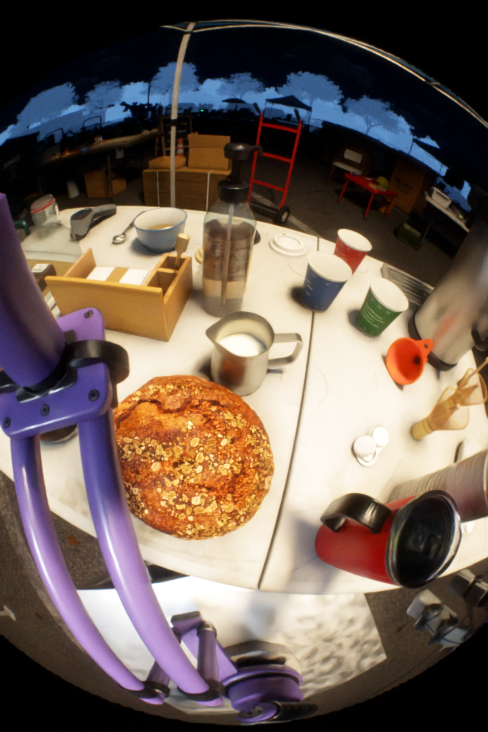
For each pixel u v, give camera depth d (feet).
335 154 11.967
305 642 0.760
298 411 1.186
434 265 7.405
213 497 0.773
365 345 1.437
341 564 0.640
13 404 0.283
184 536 0.756
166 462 0.796
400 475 1.049
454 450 1.128
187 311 1.422
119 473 0.322
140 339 1.299
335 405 1.217
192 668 0.189
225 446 0.844
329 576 0.798
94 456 0.302
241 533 0.892
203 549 0.843
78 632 0.168
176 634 0.553
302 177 10.110
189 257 1.297
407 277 1.846
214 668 0.300
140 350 1.266
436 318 1.262
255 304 1.498
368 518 0.521
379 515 0.523
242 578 0.789
